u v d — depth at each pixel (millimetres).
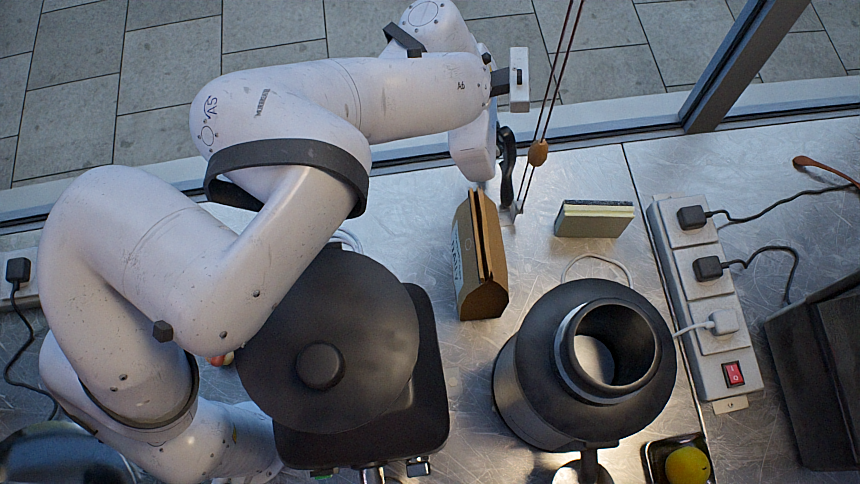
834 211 1010
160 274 371
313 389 485
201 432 589
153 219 386
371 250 981
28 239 987
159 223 386
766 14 1130
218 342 382
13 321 934
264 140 398
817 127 1072
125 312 430
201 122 422
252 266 377
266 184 408
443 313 944
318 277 519
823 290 755
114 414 470
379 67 535
